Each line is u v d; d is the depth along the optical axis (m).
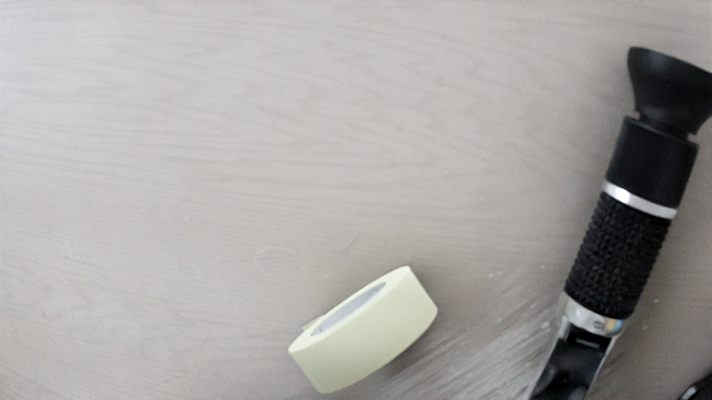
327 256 0.236
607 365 0.212
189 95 0.242
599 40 0.196
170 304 0.261
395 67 0.218
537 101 0.206
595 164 0.204
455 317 0.226
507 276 0.218
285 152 0.234
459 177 0.218
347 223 0.232
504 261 0.218
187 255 0.254
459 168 0.217
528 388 0.209
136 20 0.244
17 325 0.298
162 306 0.262
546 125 0.206
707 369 0.201
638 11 0.190
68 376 0.291
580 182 0.206
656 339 0.206
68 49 0.257
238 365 0.256
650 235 0.173
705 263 0.196
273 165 0.236
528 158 0.210
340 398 0.245
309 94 0.228
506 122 0.210
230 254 0.248
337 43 0.222
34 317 0.291
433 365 0.231
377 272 0.232
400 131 0.221
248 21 0.230
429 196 0.222
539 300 0.216
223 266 0.250
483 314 0.223
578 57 0.200
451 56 0.212
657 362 0.206
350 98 0.224
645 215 0.171
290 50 0.228
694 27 0.185
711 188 0.192
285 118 0.232
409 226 0.226
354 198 0.230
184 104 0.243
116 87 0.252
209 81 0.239
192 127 0.244
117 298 0.270
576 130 0.204
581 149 0.204
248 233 0.244
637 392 0.210
